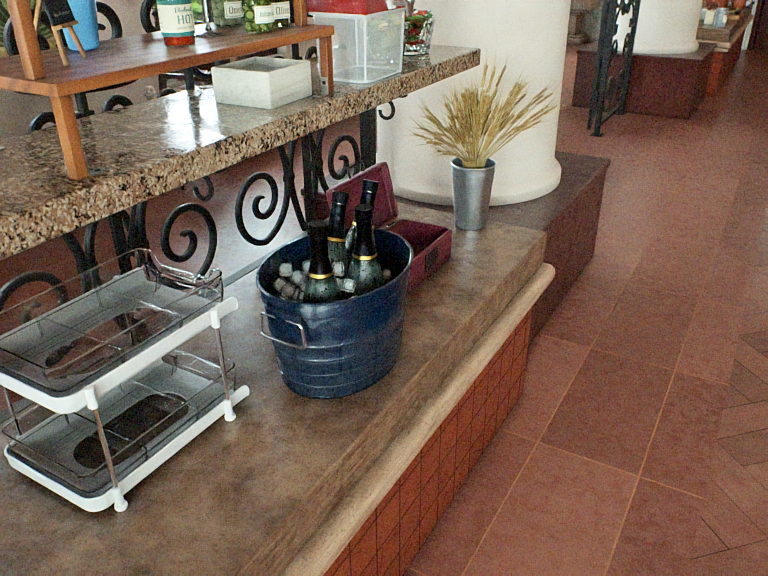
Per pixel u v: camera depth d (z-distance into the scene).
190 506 1.084
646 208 3.853
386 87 1.546
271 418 1.278
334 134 5.308
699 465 2.011
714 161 4.614
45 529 1.043
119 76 0.960
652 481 1.956
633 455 2.054
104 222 3.754
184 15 1.120
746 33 8.733
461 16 2.285
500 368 2.018
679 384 2.370
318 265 1.220
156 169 1.015
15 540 1.024
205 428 1.228
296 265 1.450
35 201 0.878
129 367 1.031
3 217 0.830
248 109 1.316
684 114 5.615
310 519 1.132
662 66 5.547
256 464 1.168
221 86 1.347
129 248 1.400
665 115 5.694
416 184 2.614
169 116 1.274
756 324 2.720
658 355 2.532
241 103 1.341
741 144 4.971
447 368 1.550
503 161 2.533
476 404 1.888
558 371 2.448
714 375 2.414
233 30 1.329
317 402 1.320
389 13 1.515
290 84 1.348
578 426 2.177
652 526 1.808
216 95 1.363
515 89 1.970
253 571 1.010
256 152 1.205
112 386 1.011
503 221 2.432
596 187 3.004
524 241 1.985
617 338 2.640
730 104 6.096
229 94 1.346
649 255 3.302
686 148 4.889
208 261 1.710
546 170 2.689
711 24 6.400
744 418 2.201
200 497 1.101
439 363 1.496
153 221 3.758
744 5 7.492
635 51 5.687
